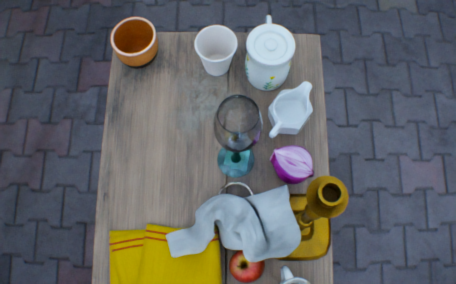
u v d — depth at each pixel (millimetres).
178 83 922
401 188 1723
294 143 884
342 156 1758
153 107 905
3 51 1898
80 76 1858
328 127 1796
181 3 1972
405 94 1846
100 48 1899
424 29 1951
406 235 1662
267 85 878
